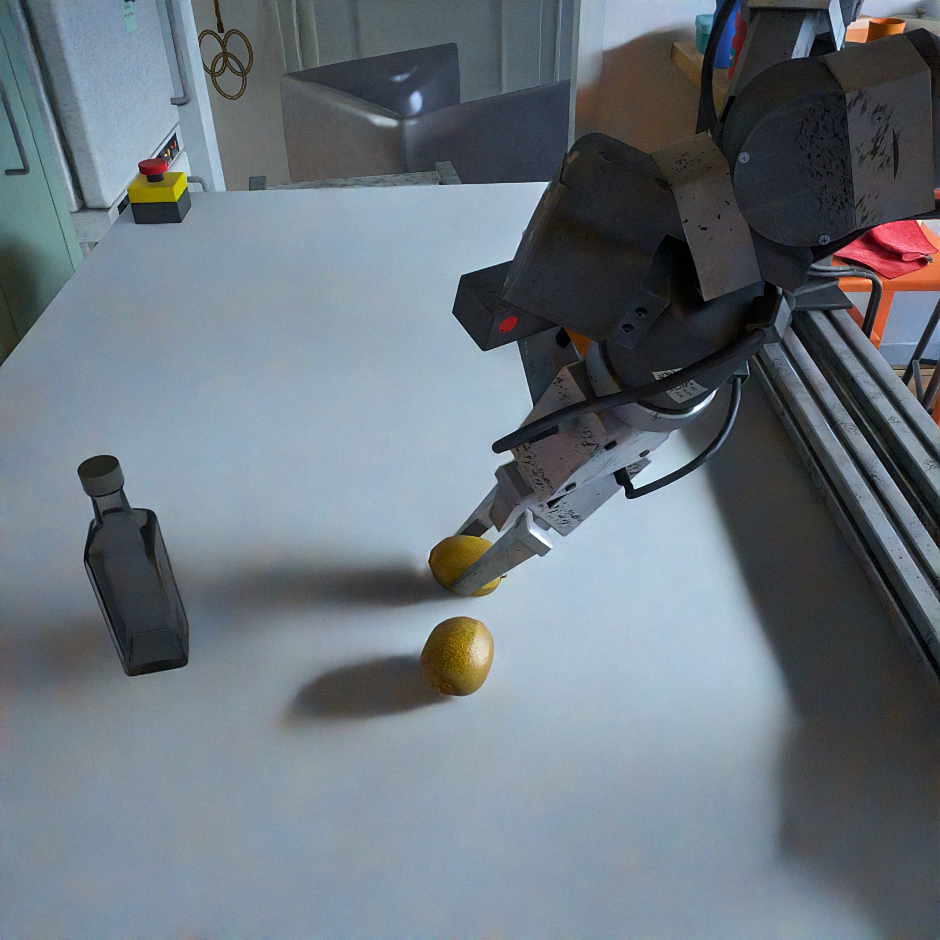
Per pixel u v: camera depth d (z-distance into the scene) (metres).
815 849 0.512
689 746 0.569
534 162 2.680
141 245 1.248
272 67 3.361
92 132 1.628
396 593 0.685
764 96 0.321
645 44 2.142
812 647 0.633
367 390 0.925
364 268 1.170
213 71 3.324
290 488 0.794
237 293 1.117
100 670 0.630
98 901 0.496
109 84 1.719
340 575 0.703
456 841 0.520
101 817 0.538
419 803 0.541
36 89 1.571
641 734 0.577
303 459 0.829
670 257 0.358
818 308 0.960
